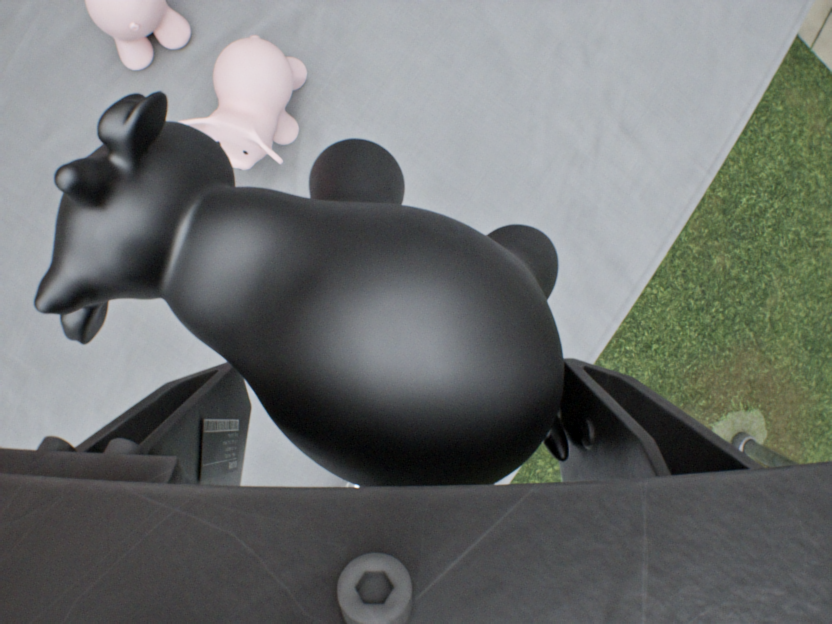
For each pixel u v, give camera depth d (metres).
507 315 0.079
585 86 0.394
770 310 1.446
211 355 0.398
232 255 0.081
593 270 0.418
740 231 1.396
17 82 0.347
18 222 0.365
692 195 0.417
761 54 0.403
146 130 0.076
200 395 0.086
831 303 1.468
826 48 1.336
